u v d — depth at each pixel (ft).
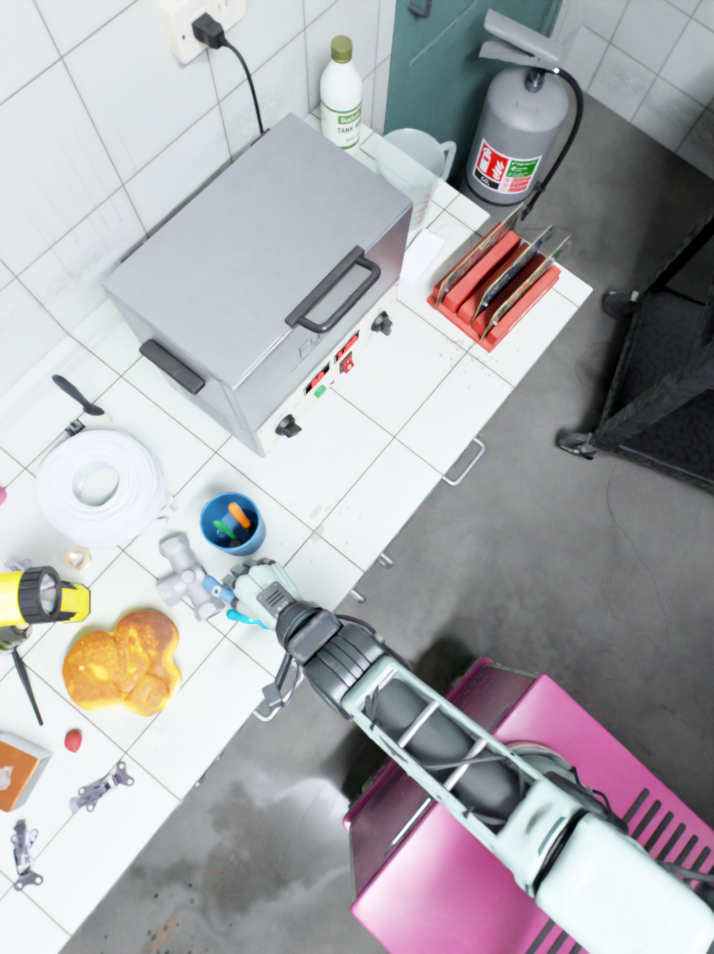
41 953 2.512
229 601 2.449
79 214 2.740
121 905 4.918
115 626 2.850
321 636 2.244
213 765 5.227
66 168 2.526
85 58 2.279
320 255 2.317
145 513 2.827
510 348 3.379
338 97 3.161
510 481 6.083
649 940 1.370
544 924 3.321
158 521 2.946
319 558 3.006
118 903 4.920
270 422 2.745
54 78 2.232
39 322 2.975
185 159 3.064
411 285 3.365
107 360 3.169
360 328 2.934
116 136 2.627
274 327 2.228
